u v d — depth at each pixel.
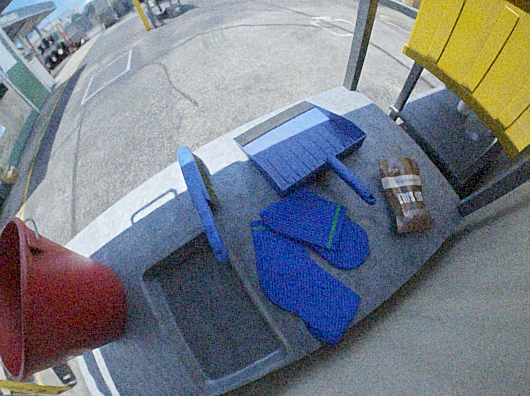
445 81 0.330
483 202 0.275
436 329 0.178
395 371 0.164
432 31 0.268
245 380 0.252
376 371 0.189
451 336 0.143
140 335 0.320
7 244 0.163
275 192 0.410
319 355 0.345
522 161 0.159
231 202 0.411
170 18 1.865
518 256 0.127
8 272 0.163
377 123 0.461
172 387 0.277
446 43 0.257
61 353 0.144
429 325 0.198
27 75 1.191
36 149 1.106
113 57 1.549
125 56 1.428
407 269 0.328
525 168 0.152
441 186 0.381
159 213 0.417
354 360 0.251
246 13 1.450
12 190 0.971
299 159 0.430
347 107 0.487
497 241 0.200
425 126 0.555
